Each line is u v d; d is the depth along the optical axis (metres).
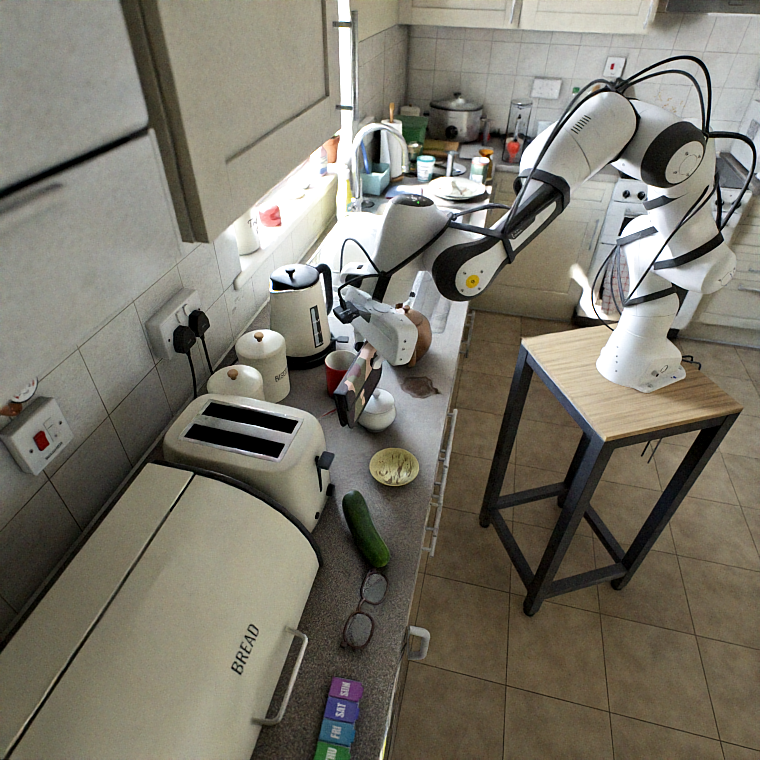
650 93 2.722
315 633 0.785
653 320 1.172
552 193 0.798
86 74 0.399
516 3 2.386
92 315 0.447
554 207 0.812
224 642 0.640
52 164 0.385
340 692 0.700
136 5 0.453
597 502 2.092
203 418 0.870
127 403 0.971
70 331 0.426
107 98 0.424
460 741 1.447
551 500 2.096
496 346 2.918
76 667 0.562
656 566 1.875
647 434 1.190
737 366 2.812
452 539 1.948
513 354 2.862
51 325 0.406
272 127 0.724
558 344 1.418
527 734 1.463
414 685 1.556
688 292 2.731
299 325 1.216
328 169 1.981
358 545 0.878
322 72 0.876
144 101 0.469
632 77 0.825
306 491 0.835
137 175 0.474
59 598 0.618
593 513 1.883
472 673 1.585
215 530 0.713
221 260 1.228
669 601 1.774
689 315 2.810
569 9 2.361
